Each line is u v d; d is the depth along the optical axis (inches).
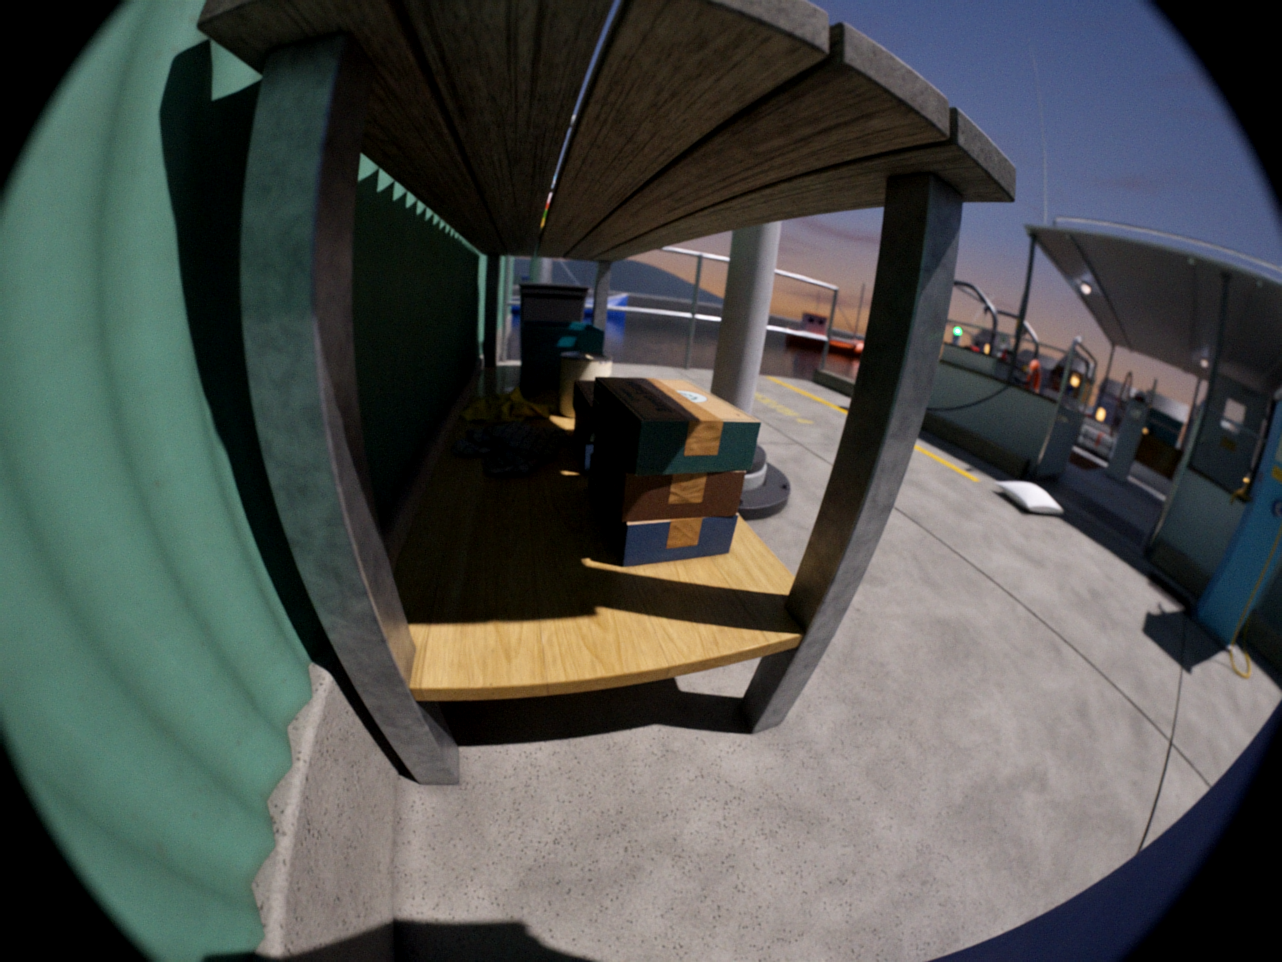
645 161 15.03
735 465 20.39
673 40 5.92
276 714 8.28
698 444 19.07
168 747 3.18
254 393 6.81
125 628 3.24
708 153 13.15
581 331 53.46
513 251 55.99
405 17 4.43
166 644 4.29
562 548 21.92
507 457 30.14
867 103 6.70
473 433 33.90
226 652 6.61
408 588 16.97
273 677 8.50
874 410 13.46
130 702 2.64
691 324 137.49
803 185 14.61
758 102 8.66
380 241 18.34
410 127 10.10
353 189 7.15
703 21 5.05
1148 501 83.29
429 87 7.74
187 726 4.26
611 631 16.66
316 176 5.41
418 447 30.50
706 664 15.83
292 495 8.11
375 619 10.36
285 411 7.29
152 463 4.74
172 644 4.45
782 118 8.97
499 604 17.21
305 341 6.87
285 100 4.17
